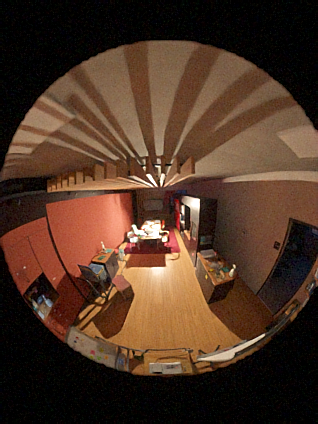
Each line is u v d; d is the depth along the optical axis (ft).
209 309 4.646
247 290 5.155
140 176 4.240
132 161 3.073
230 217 9.779
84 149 2.095
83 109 0.722
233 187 8.978
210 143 2.527
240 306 3.957
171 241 16.064
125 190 16.716
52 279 2.264
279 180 3.688
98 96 0.608
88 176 3.229
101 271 5.701
